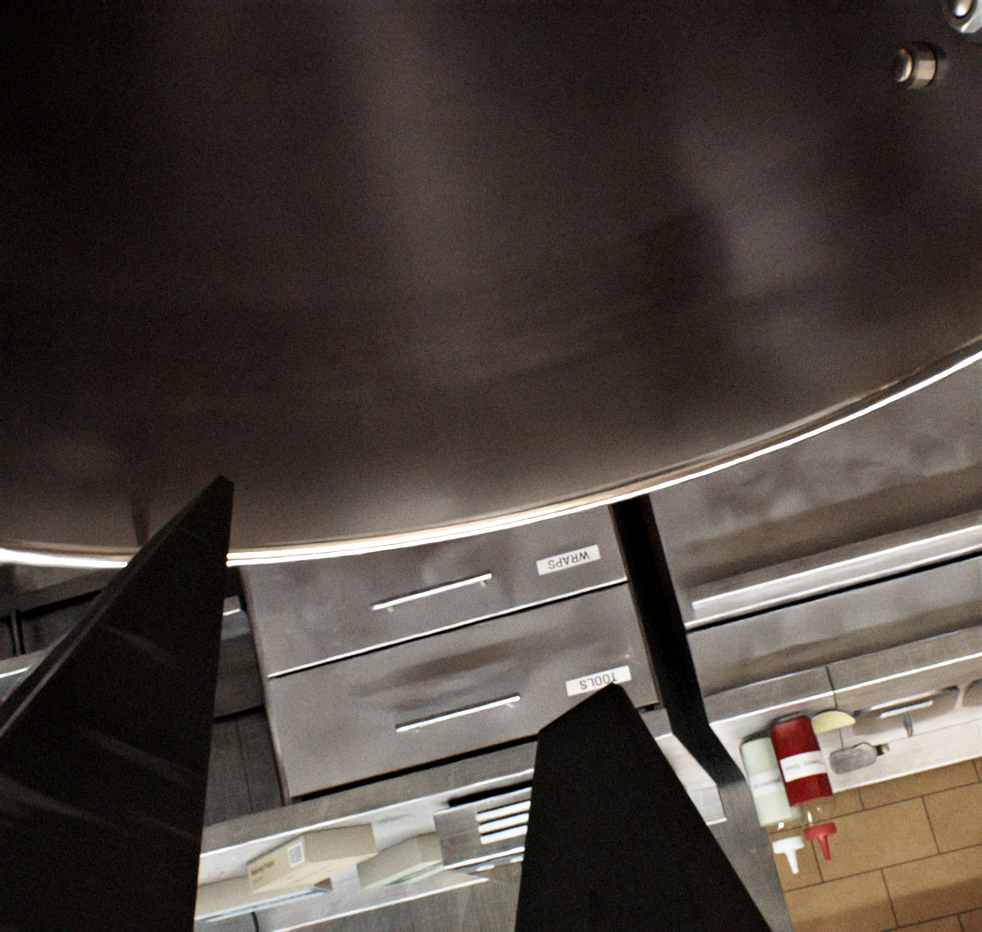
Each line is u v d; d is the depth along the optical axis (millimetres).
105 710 109
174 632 120
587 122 334
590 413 325
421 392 327
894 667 2304
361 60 341
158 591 122
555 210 333
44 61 311
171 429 307
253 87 334
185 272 318
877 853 2911
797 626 2368
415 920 3041
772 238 316
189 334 315
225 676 2913
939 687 2477
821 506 2386
